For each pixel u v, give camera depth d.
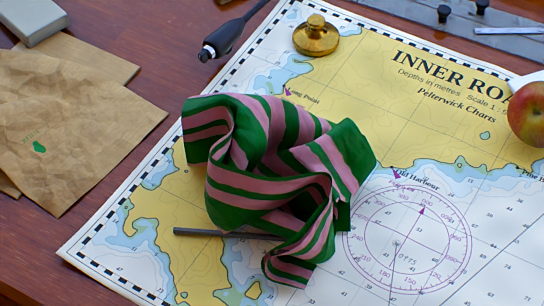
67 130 1.073
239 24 1.125
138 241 0.974
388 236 0.964
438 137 1.050
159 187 1.020
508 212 0.981
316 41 1.140
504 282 0.926
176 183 1.023
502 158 1.029
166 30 1.185
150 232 0.981
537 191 0.998
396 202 0.993
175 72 1.135
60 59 1.139
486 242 0.957
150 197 1.011
